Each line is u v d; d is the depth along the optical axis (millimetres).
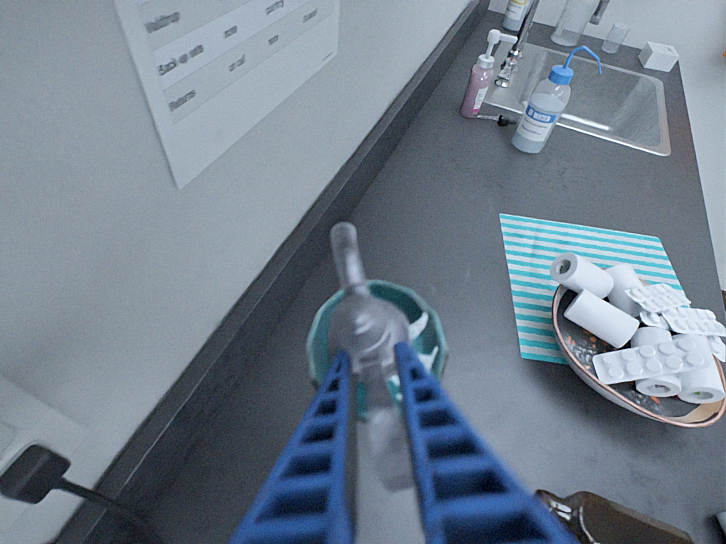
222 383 449
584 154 884
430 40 875
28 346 231
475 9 1123
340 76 498
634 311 524
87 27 194
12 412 230
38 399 244
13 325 217
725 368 579
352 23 472
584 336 537
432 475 85
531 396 525
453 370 537
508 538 78
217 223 366
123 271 278
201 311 399
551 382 540
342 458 93
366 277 620
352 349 120
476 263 659
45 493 255
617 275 552
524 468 469
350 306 113
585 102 1253
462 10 1092
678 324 500
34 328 230
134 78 229
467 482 86
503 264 663
